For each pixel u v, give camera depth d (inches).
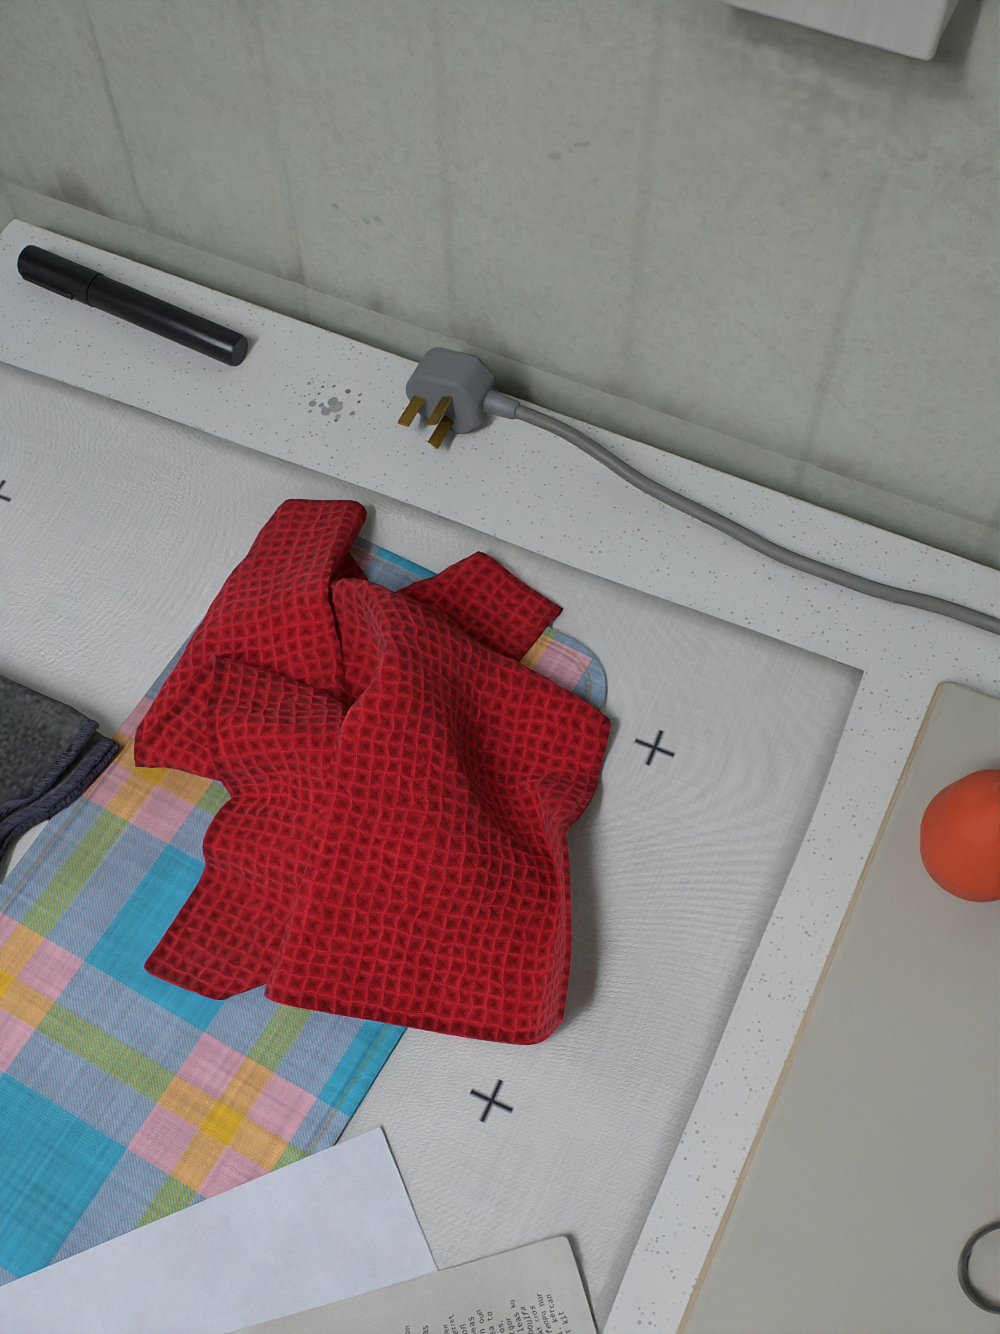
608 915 25.80
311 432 30.52
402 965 25.00
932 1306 22.41
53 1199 24.00
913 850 25.50
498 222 27.98
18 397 31.09
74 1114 24.57
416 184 28.11
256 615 27.22
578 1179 23.93
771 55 22.52
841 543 28.91
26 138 32.20
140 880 26.28
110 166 31.72
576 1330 22.92
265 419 30.71
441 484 29.85
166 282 32.38
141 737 27.04
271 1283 23.32
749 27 22.29
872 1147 23.43
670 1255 23.47
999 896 24.19
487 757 26.57
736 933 25.57
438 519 29.40
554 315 29.42
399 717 24.91
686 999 25.11
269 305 33.29
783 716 27.28
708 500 29.45
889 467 28.77
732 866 26.09
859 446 28.66
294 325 31.73
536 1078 24.65
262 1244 23.56
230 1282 23.33
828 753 26.93
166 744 26.32
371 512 29.53
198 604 28.78
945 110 21.99
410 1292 23.25
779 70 22.67
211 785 27.01
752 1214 23.08
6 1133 24.48
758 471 30.58
